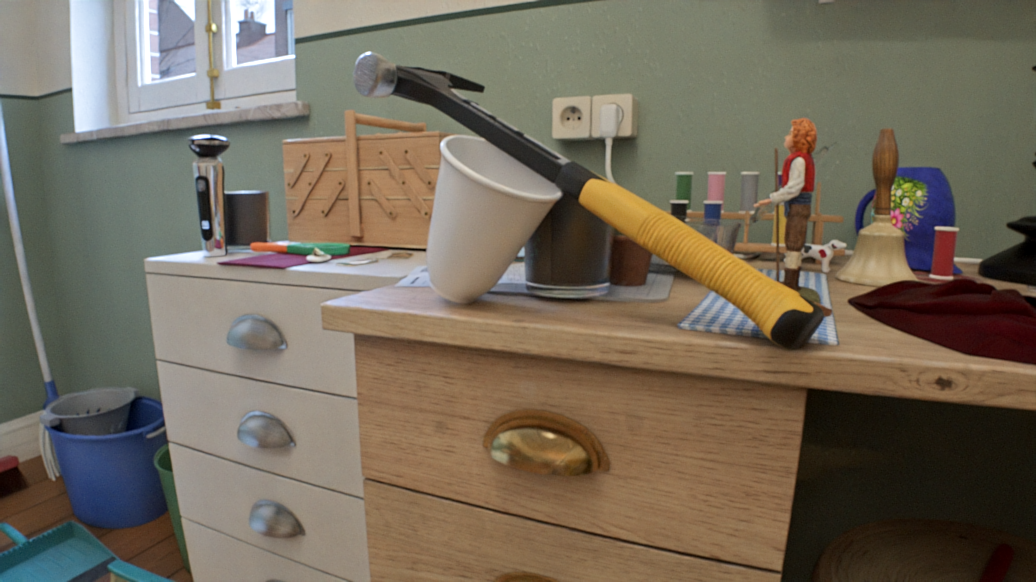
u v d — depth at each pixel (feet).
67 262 5.591
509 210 1.325
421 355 1.552
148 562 4.039
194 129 4.477
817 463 3.023
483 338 1.385
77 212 5.367
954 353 1.057
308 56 3.901
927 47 2.486
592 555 1.447
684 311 1.454
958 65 2.445
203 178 2.570
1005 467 2.632
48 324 5.730
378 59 1.524
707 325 1.264
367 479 1.723
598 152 3.217
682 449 1.304
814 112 2.746
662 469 1.332
